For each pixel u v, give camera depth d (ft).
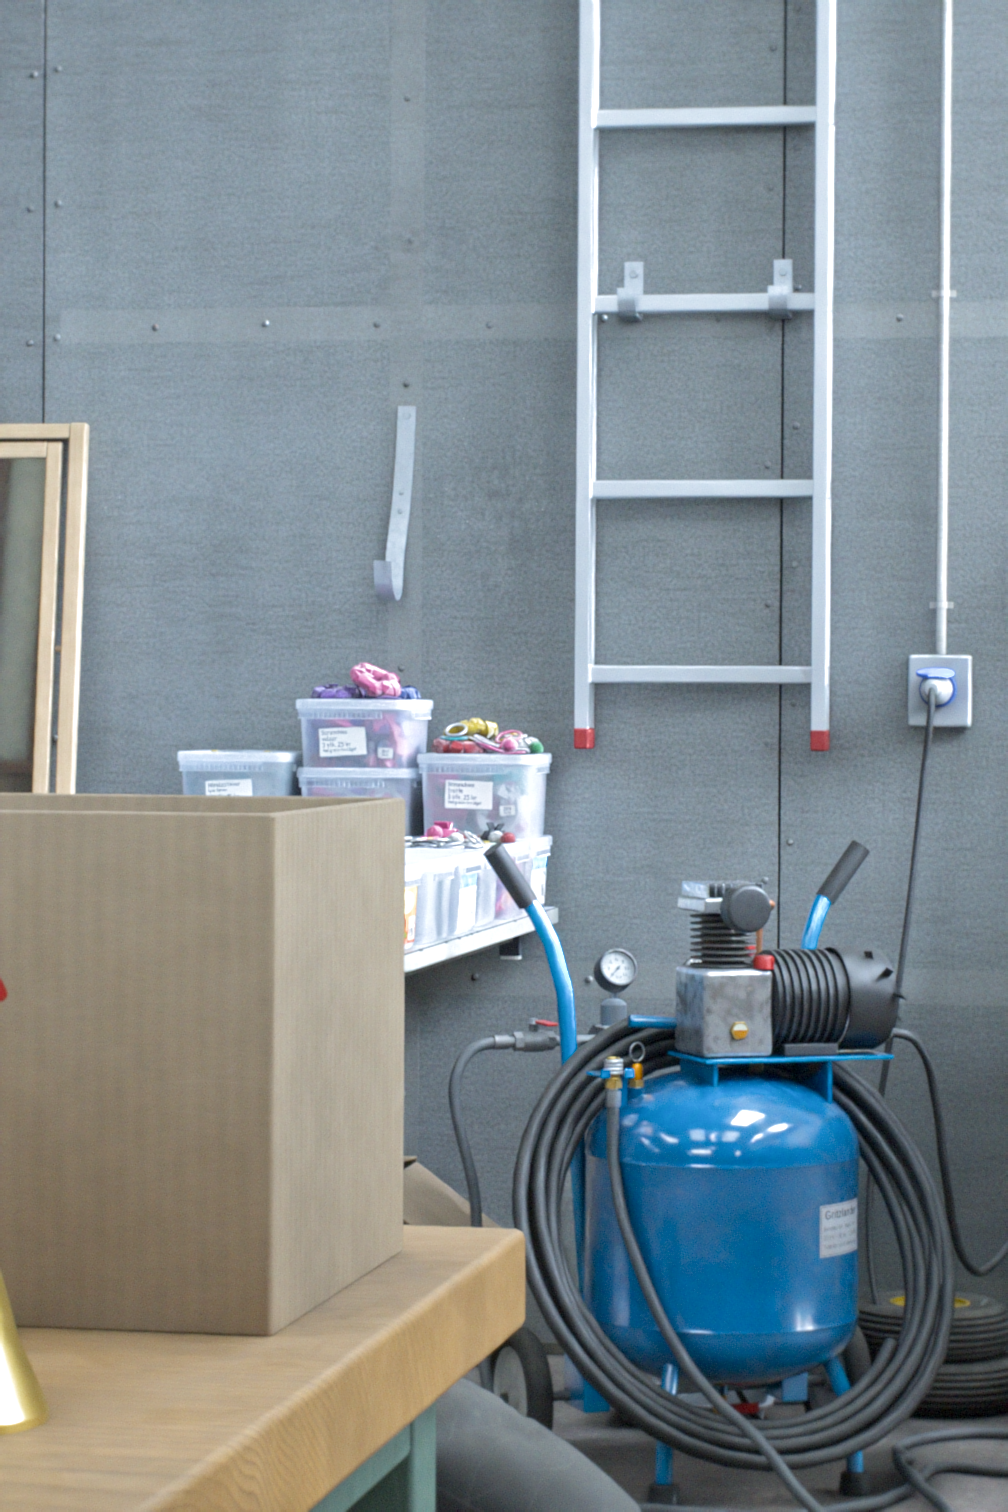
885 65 20.479
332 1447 4.037
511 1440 6.109
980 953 20.451
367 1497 4.930
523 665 20.897
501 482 20.905
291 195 21.104
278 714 21.160
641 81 20.729
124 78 21.274
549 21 20.819
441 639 20.981
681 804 20.744
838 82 20.528
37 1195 4.297
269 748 21.172
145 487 21.284
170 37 21.221
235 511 21.189
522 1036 17.868
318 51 21.063
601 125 20.601
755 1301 17.047
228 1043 4.252
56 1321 4.294
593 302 20.615
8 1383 3.708
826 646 20.481
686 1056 17.489
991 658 20.418
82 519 21.222
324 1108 4.479
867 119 20.501
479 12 20.891
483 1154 20.977
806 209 20.570
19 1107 4.299
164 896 4.264
